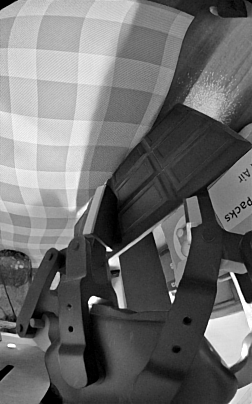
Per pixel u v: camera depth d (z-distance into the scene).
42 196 0.138
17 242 0.198
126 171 0.108
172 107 0.086
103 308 0.050
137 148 0.107
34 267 0.296
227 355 0.319
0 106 0.054
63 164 0.114
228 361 0.302
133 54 0.053
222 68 0.058
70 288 0.052
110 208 0.094
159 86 0.074
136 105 0.085
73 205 0.159
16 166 0.100
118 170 0.121
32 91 0.058
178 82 0.073
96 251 0.076
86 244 0.070
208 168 0.056
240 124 0.102
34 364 1.774
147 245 0.234
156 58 0.056
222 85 0.071
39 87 0.058
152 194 0.079
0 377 0.661
